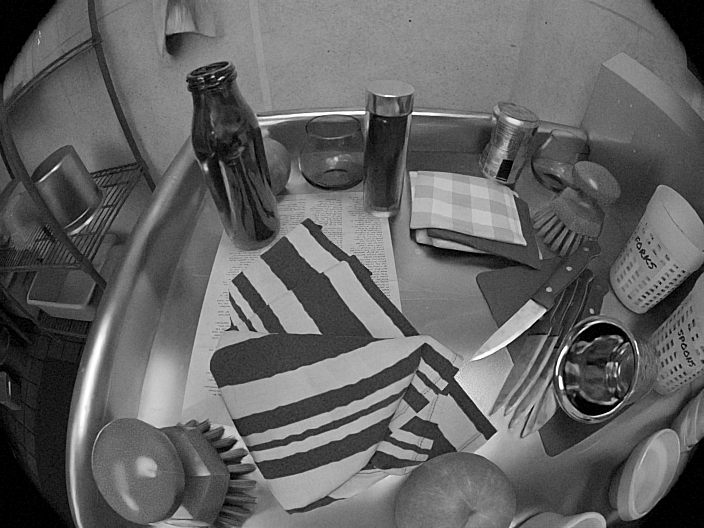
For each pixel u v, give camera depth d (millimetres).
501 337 273
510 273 331
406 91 270
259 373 234
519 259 328
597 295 284
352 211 394
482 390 251
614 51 342
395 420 233
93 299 934
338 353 253
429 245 359
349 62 731
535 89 653
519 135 366
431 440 222
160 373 256
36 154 759
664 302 293
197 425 211
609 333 220
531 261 329
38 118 644
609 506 151
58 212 607
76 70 577
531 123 351
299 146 473
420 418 235
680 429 154
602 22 336
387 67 744
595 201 305
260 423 211
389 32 664
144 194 1026
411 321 297
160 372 257
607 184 272
